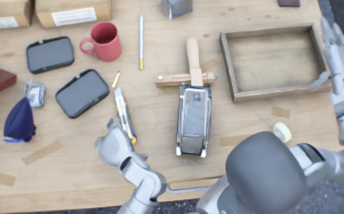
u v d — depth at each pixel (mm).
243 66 1244
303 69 1242
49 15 1239
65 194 1688
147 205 915
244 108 1201
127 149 969
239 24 1309
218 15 1322
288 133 1119
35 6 1340
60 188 1113
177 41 1285
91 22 1308
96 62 1258
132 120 1188
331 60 1055
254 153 658
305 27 1268
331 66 1059
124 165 979
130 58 1262
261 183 638
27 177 1124
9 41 1289
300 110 1199
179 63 1256
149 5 1336
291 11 1330
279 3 1329
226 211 802
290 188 635
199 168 1136
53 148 1156
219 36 1278
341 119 1011
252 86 1220
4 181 1118
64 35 1295
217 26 1306
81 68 1250
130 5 1336
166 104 1206
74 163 1140
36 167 1135
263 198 639
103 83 1215
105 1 1224
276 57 1257
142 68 1242
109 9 1266
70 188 1114
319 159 856
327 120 1187
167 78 1196
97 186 1116
